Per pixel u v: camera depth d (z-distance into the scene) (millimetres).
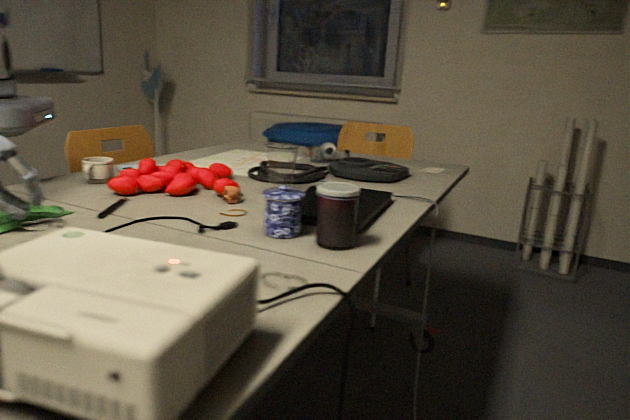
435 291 2533
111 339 426
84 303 481
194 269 571
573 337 2156
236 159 1805
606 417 1664
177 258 600
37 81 3200
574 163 2919
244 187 1403
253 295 600
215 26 3804
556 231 3042
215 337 512
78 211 1112
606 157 2840
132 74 3908
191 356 470
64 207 1136
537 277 2780
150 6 3964
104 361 427
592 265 2989
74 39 3375
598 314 2380
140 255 604
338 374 1808
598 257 2968
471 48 3031
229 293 536
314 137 2663
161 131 4275
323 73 3634
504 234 3182
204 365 499
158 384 422
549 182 2943
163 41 4055
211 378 551
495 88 3020
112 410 436
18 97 1353
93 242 639
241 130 3905
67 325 443
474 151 3152
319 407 1630
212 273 562
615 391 1803
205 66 3925
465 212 3261
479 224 3238
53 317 453
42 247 614
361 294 2452
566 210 2992
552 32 2813
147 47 4004
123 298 501
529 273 2822
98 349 426
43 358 450
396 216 1195
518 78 2952
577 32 2761
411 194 1417
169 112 4189
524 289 2615
